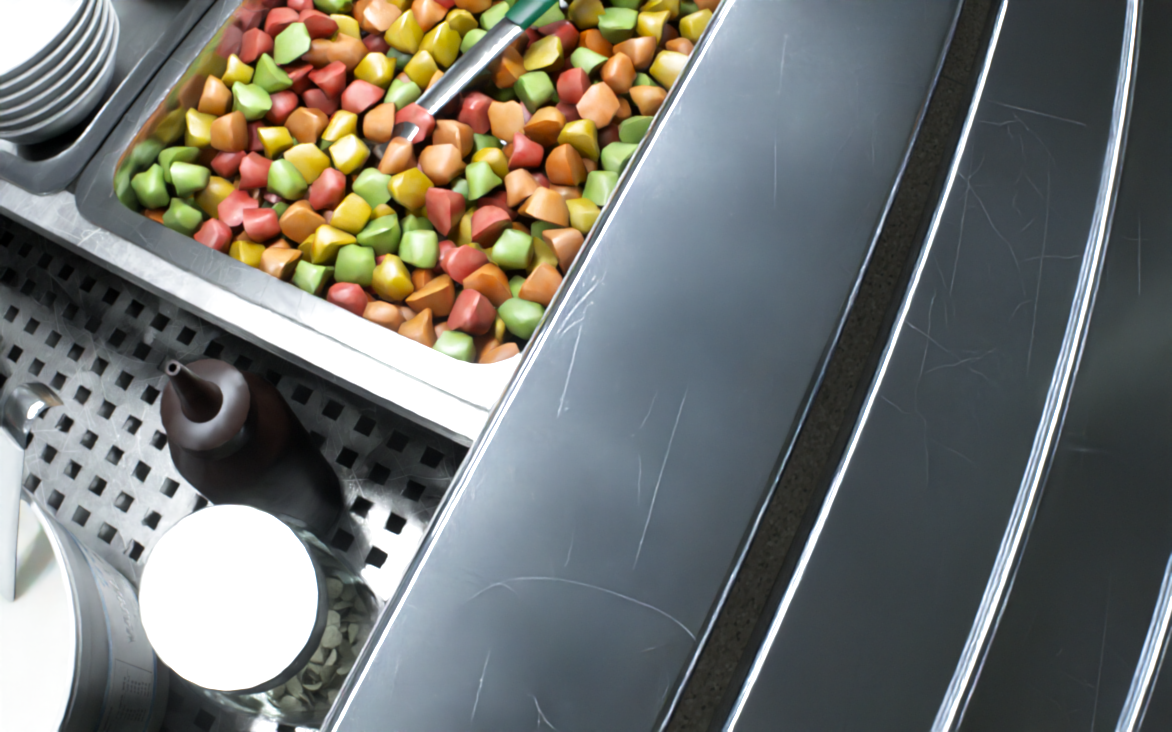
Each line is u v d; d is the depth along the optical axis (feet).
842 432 1.189
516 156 1.715
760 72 1.293
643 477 1.097
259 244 1.685
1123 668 1.024
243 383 1.450
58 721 1.255
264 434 1.504
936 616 1.047
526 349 1.162
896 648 1.035
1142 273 1.206
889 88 1.292
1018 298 1.186
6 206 1.581
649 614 1.045
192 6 1.725
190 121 1.698
